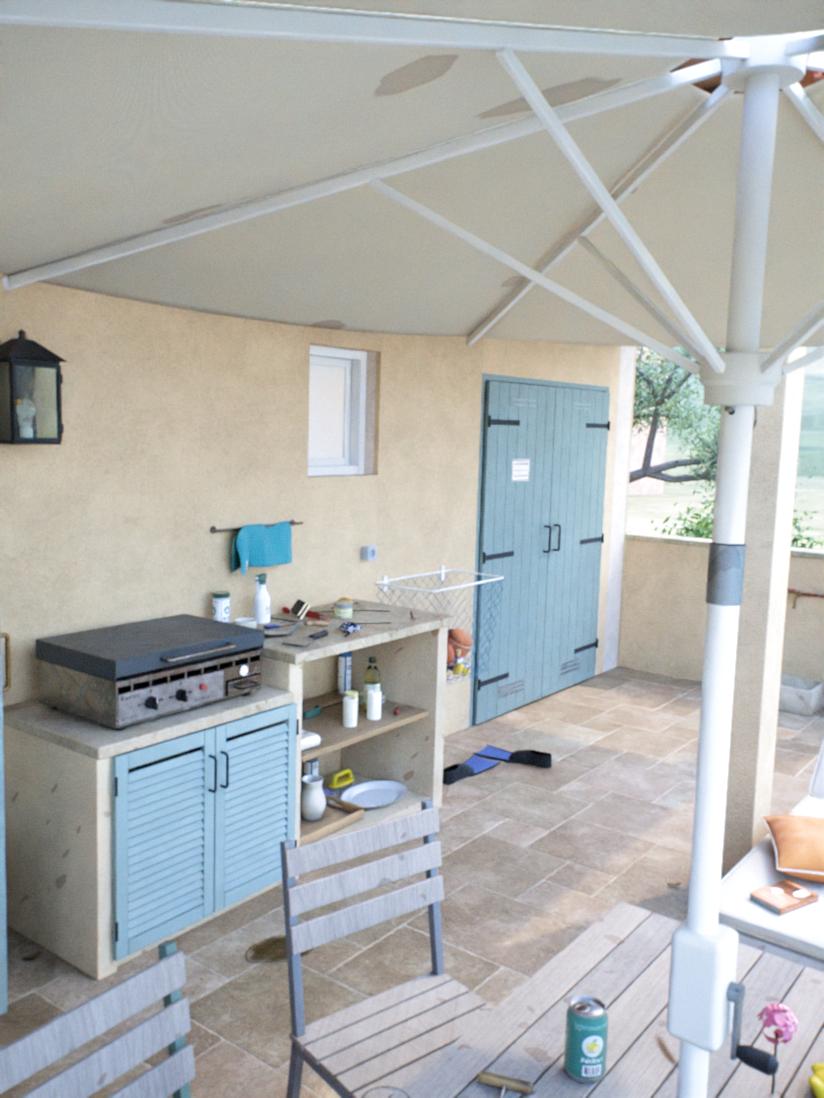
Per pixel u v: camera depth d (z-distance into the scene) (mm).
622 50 918
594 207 1520
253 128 885
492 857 3981
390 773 4577
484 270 1694
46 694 3263
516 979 3113
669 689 6654
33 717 3193
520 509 5854
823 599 6339
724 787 1218
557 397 6077
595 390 6533
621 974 1827
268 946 3260
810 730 5834
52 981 3036
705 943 1224
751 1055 1221
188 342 3782
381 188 1247
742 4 662
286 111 863
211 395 3899
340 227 1406
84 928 3063
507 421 5631
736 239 1144
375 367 4741
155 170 935
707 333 1926
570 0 597
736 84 1147
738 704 3546
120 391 3558
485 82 957
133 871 3077
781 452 3385
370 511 4768
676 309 1046
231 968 3128
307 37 662
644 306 1379
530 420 5844
